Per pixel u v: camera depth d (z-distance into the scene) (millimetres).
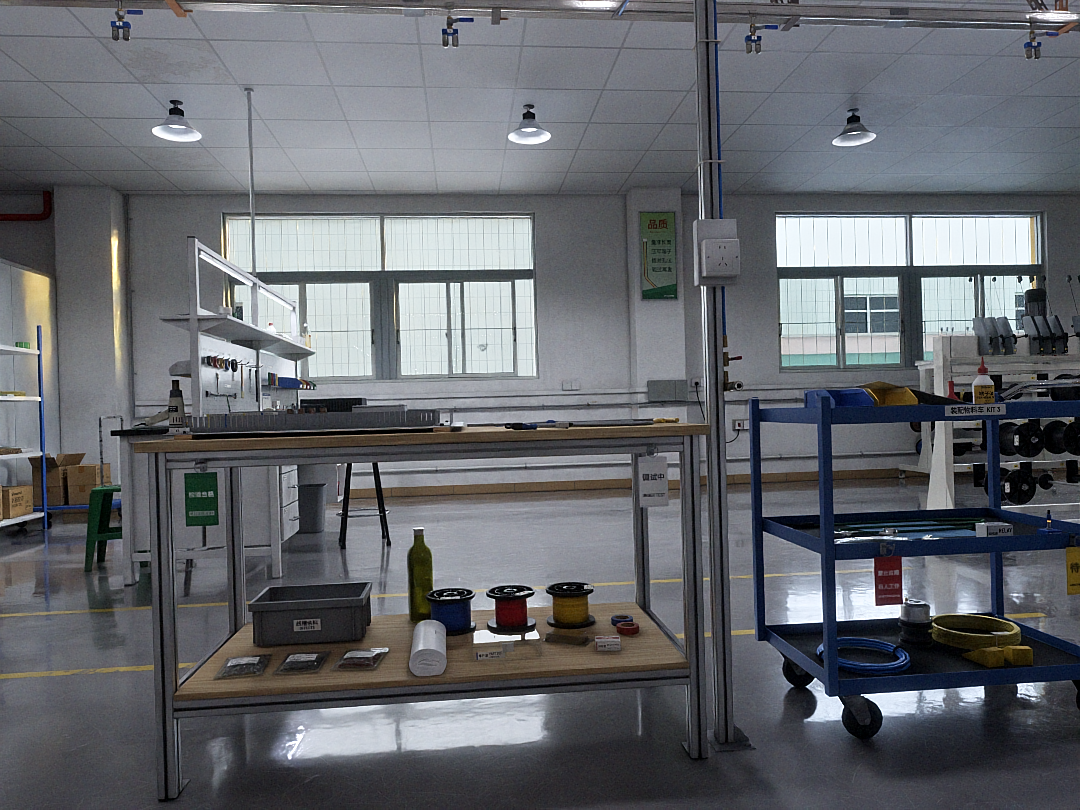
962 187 7999
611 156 6692
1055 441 4215
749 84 5260
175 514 3983
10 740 2046
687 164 6975
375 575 3997
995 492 2375
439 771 1801
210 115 5535
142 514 3966
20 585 3997
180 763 1734
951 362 4502
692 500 1835
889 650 2104
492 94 5306
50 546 5226
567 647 1957
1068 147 6797
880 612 3038
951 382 2287
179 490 3985
